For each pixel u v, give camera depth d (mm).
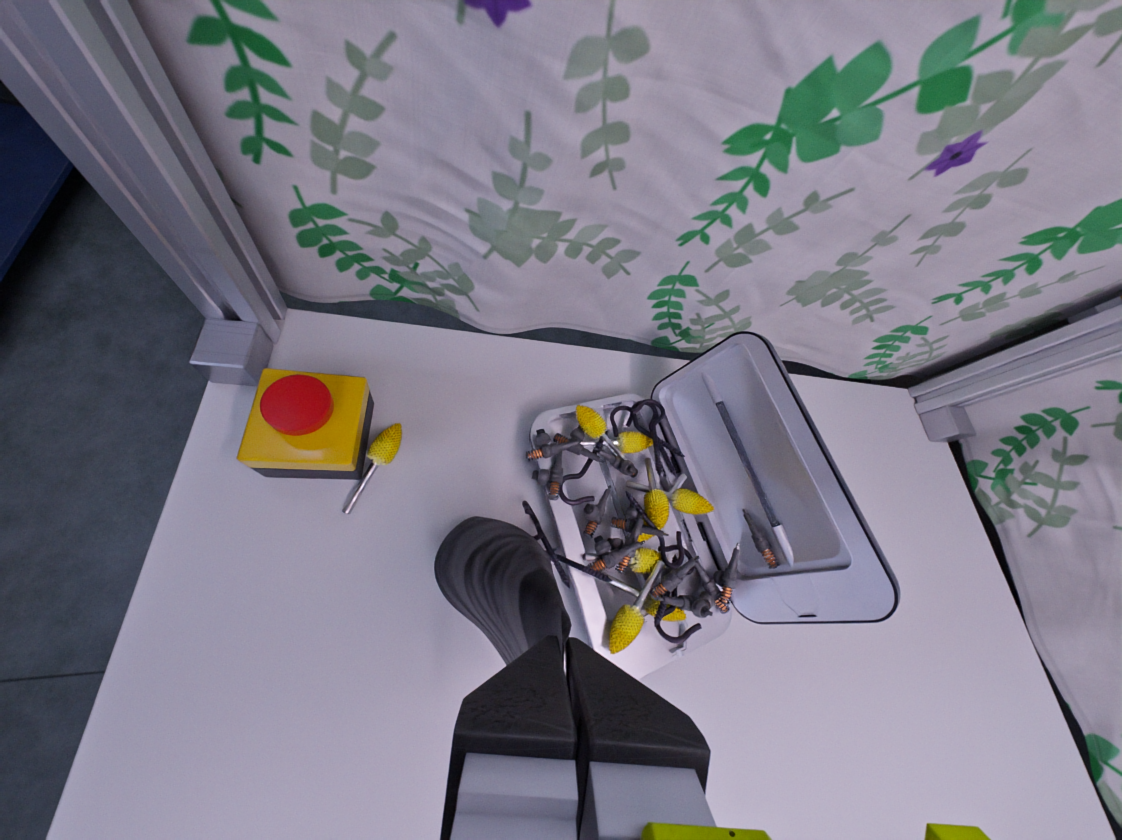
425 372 382
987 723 412
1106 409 449
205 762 245
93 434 1000
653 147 263
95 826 224
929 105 234
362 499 325
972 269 379
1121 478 429
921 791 365
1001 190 298
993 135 254
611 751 85
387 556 315
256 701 262
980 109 236
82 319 1089
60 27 149
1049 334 453
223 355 303
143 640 257
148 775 236
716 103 240
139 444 1019
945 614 450
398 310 1373
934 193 295
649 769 85
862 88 228
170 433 1047
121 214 224
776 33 209
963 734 400
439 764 276
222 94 215
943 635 439
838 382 550
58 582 882
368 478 323
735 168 275
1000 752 404
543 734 85
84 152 191
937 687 412
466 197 283
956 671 426
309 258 327
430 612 309
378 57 213
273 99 220
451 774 83
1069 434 472
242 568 286
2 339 1021
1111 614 424
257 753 253
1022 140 261
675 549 359
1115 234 332
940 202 305
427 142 253
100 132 192
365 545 313
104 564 914
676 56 214
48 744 791
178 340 1138
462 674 299
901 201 297
